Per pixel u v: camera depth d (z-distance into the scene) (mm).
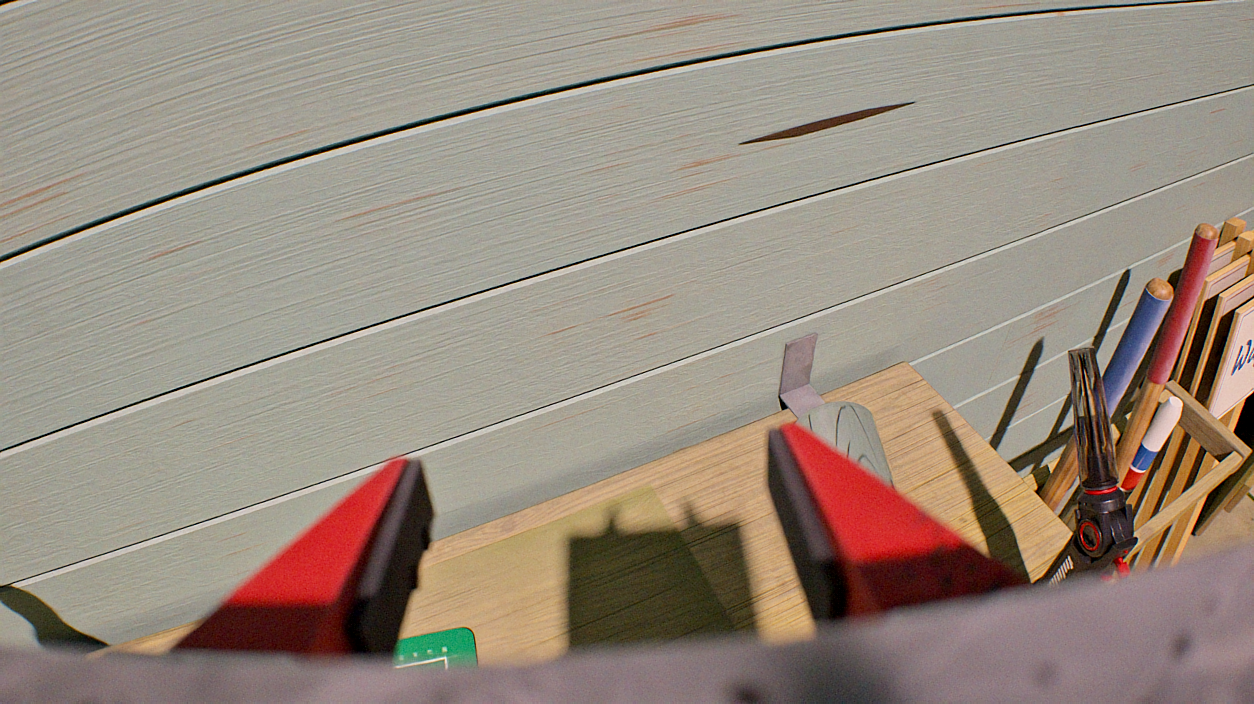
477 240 397
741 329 536
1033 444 971
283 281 362
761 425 585
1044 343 779
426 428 469
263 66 292
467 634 459
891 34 421
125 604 452
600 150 393
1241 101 663
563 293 446
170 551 440
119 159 287
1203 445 805
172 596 467
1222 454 778
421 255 388
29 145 262
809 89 423
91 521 397
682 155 417
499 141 365
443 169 362
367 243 370
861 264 547
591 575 492
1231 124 683
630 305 475
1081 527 357
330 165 335
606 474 579
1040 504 506
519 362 466
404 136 342
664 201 433
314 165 332
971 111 492
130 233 309
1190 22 536
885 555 67
